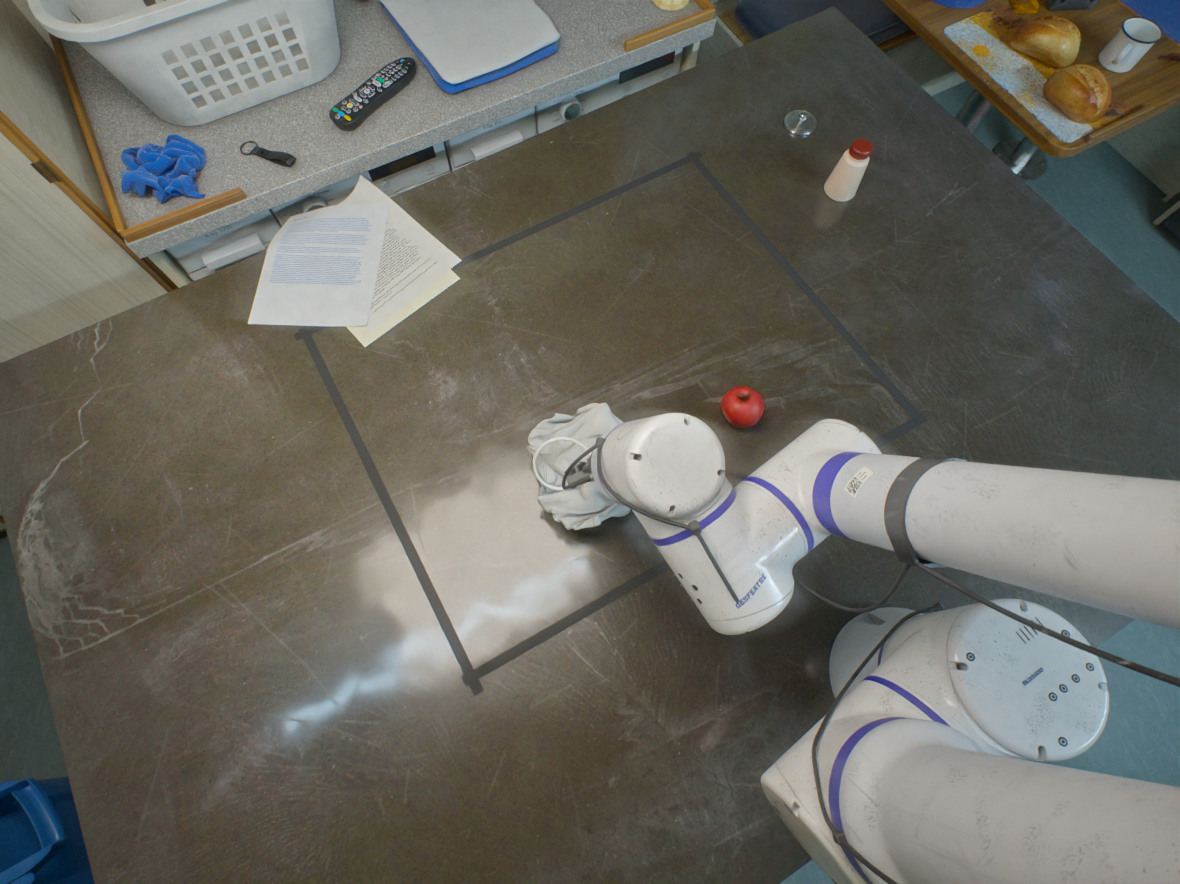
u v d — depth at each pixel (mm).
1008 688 635
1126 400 1069
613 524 987
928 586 953
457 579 955
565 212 1216
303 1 1117
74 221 1142
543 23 1285
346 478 1014
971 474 469
